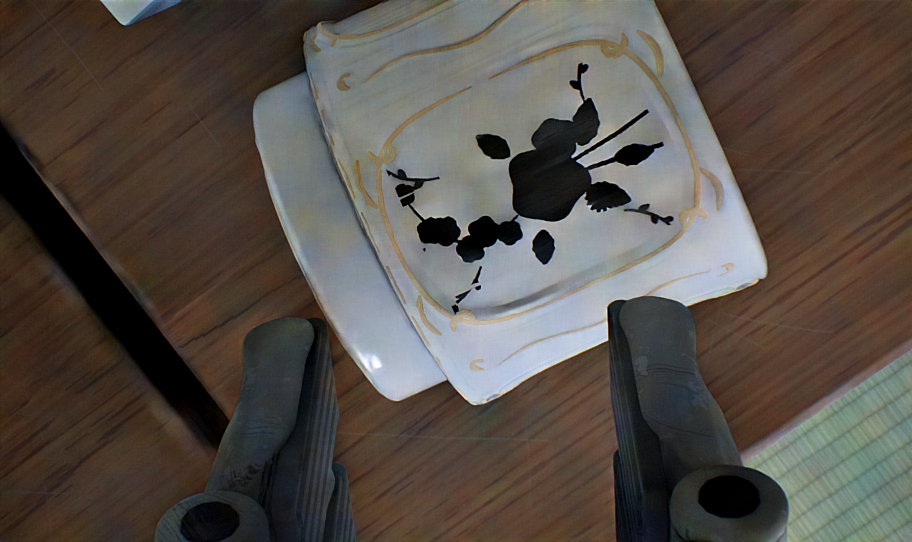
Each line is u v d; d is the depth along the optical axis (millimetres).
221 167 386
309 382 279
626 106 302
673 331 280
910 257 381
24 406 398
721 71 377
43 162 388
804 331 385
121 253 391
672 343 278
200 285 391
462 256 308
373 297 316
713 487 247
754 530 240
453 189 307
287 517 255
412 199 307
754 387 388
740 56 376
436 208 307
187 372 443
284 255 389
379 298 317
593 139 303
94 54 384
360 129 311
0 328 395
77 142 387
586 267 311
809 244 382
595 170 304
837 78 375
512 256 309
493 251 308
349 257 315
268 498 265
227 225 388
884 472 1170
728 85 377
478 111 307
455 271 309
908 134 377
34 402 398
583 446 393
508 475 395
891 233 380
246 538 248
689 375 272
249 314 392
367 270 315
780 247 382
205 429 409
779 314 385
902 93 375
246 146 385
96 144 387
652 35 302
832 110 377
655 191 305
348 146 310
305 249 316
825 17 373
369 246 315
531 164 305
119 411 397
